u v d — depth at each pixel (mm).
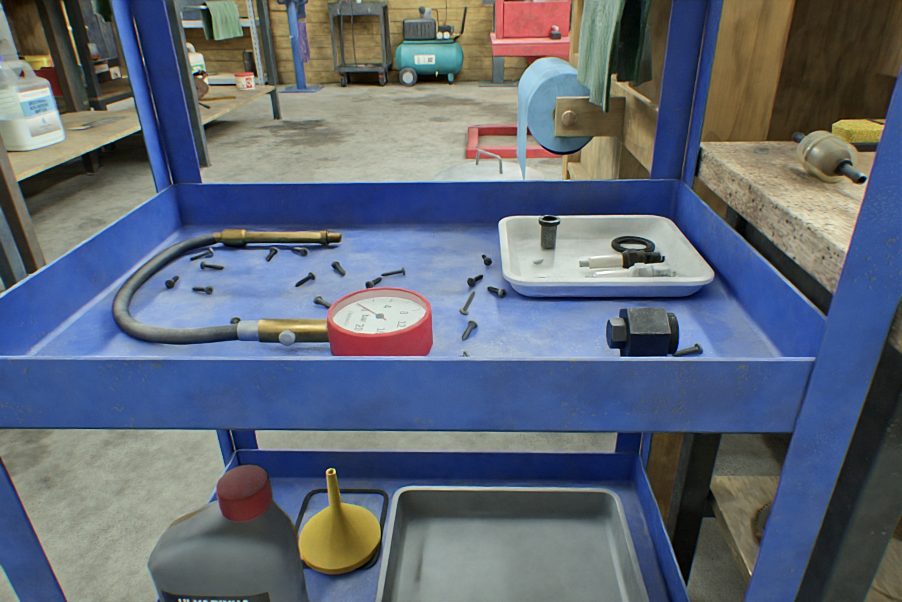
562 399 317
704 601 783
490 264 521
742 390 311
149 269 506
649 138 799
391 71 5213
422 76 5223
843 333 291
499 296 465
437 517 707
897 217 265
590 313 443
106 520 923
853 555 389
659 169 583
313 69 5226
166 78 560
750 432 324
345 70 4886
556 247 548
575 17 1402
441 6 4972
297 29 4694
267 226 617
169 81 561
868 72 1031
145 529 906
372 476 767
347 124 3619
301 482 767
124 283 477
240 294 482
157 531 902
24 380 323
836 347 295
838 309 286
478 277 493
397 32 5072
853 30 1003
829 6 988
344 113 3945
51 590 396
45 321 422
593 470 751
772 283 398
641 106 838
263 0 3512
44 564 385
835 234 355
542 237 539
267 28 3577
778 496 339
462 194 597
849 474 378
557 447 1050
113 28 5130
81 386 324
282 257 547
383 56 4829
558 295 459
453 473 760
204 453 1053
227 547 450
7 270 1609
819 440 321
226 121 3775
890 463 355
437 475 763
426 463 754
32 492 978
